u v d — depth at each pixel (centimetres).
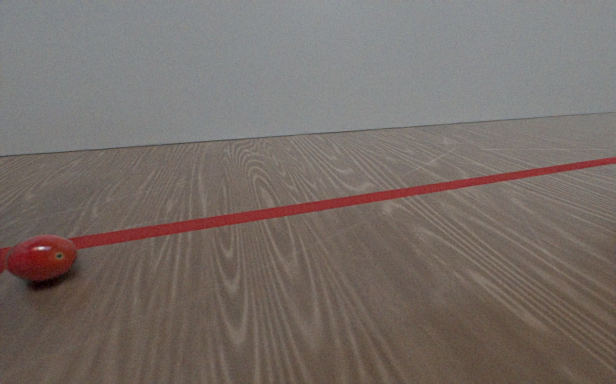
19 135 29.3
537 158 30.6
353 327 10.9
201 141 35.5
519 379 9.2
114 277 13.3
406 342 10.4
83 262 14.3
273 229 17.2
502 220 18.5
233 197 21.2
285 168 27.0
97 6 26.9
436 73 42.4
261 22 32.0
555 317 11.4
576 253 15.3
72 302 11.9
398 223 18.0
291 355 9.9
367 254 15.1
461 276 13.6
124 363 9.5
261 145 34.3
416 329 10.9
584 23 47.6
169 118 33.2
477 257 14.9
